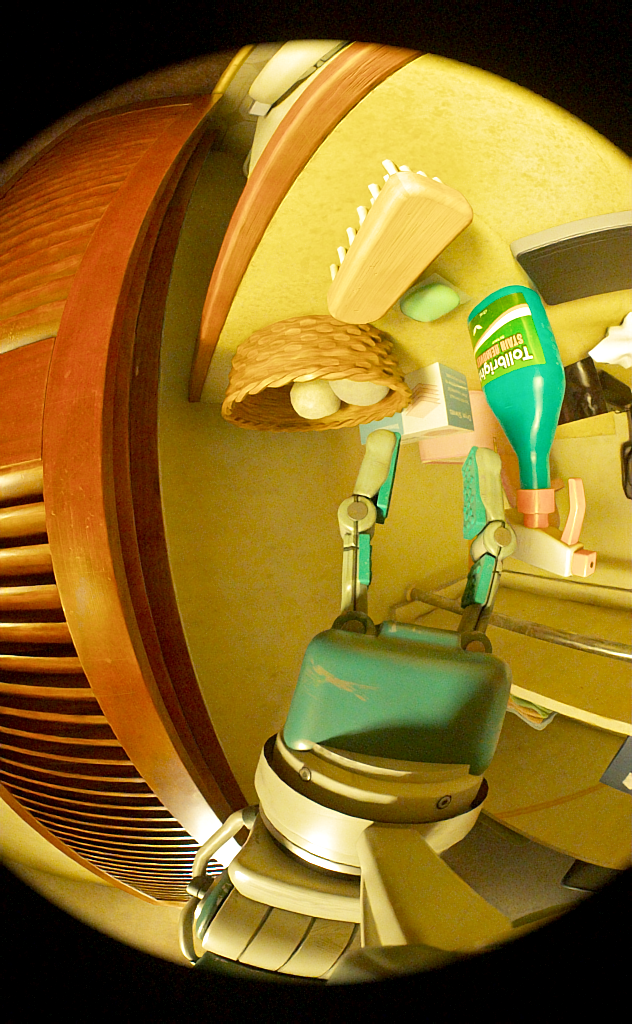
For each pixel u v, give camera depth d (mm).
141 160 108
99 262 133
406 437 405
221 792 304
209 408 414
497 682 54
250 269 143
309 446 497
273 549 472
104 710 155
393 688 58
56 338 131
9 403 120
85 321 139
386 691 58
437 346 271
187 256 363
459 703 53
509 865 278
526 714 310
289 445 480
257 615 461
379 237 87
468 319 197
